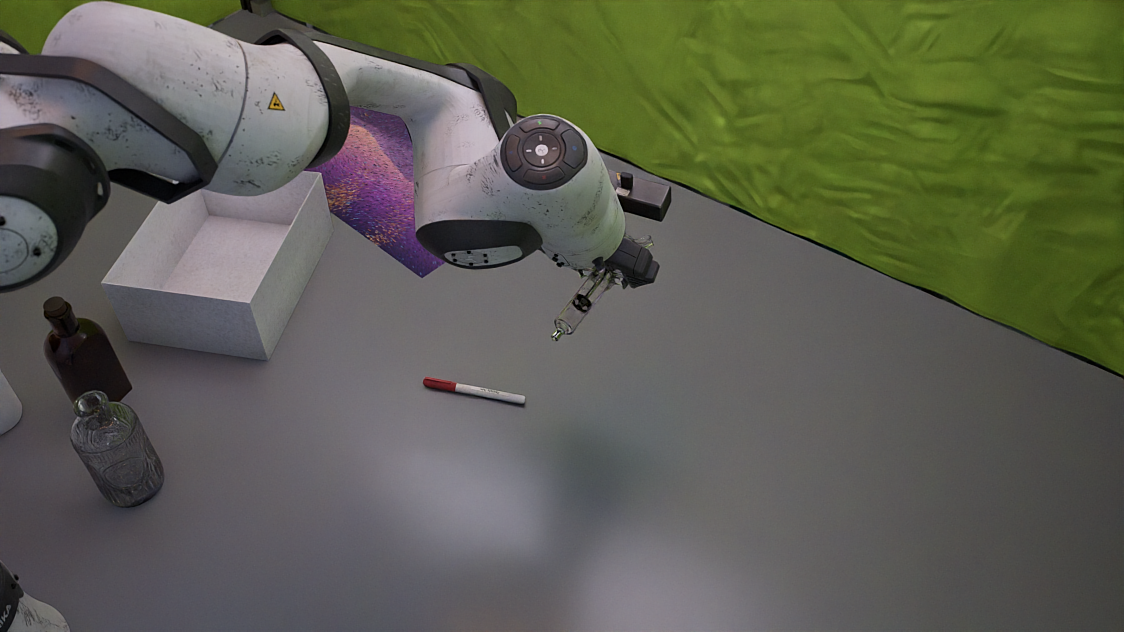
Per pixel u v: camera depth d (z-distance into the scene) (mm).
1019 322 1304
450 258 871
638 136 1515
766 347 1287
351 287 1360
